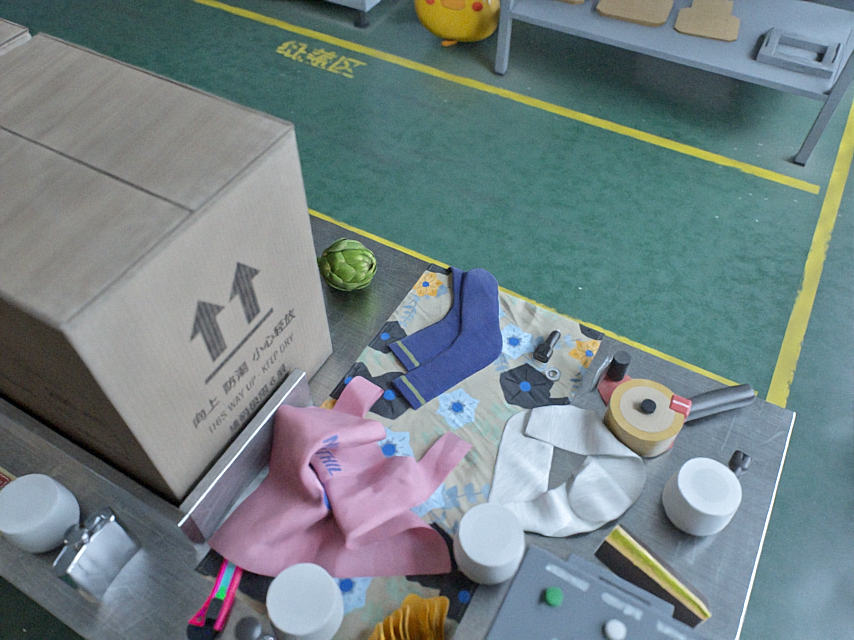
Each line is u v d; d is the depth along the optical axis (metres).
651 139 2.552
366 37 3.027
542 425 1.006
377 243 1.266
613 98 2.725
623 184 2.388
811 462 1.707
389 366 1.087
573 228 2.247
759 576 1.528
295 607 0.777
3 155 0.725
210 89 2.766
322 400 1.048
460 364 1.079
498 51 2.752
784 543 1.576
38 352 0.685
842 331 1.972
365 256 1.127
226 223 0.724
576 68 2.866
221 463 0.882
